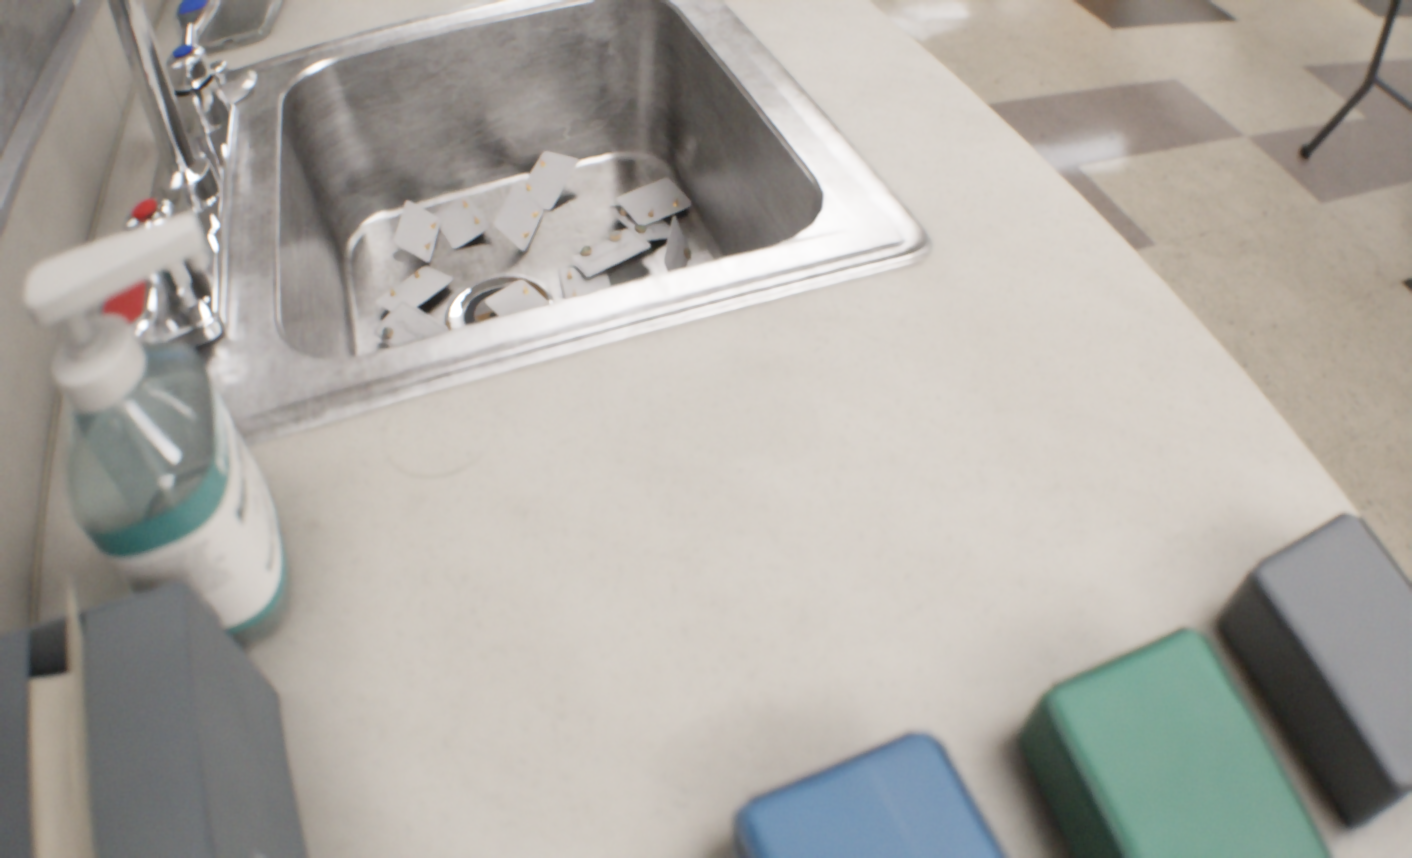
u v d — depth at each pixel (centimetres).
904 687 35.2
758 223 65.7
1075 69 246.6
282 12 76.4
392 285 73.1
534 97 77.6
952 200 54.9
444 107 75.1
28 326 42.9
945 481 41.5
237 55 71.2
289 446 43.0
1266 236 198.9
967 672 35.5
